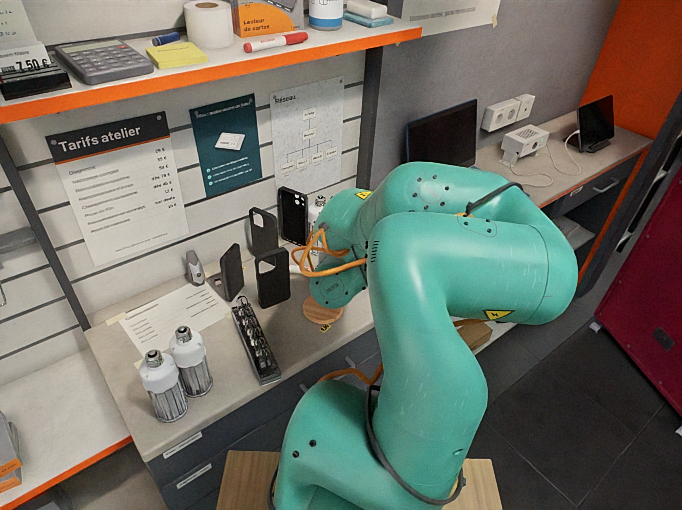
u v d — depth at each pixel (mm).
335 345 1013
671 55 1731
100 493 1205
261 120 1043
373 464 385
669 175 3471
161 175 963
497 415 1896
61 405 975
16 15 642
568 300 367
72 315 1014
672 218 1801
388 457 375
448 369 324
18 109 600
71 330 1033
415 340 322
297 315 1061
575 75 1896
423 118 1344
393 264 333
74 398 989
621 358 2147
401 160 1487
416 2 1170
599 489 1689
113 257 997
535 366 2090
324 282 713
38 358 1020
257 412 986
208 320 1038
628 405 1960
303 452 408
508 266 353
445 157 1466
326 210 646
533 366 2090
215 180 1052
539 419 1891
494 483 786
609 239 2181
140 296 1084
